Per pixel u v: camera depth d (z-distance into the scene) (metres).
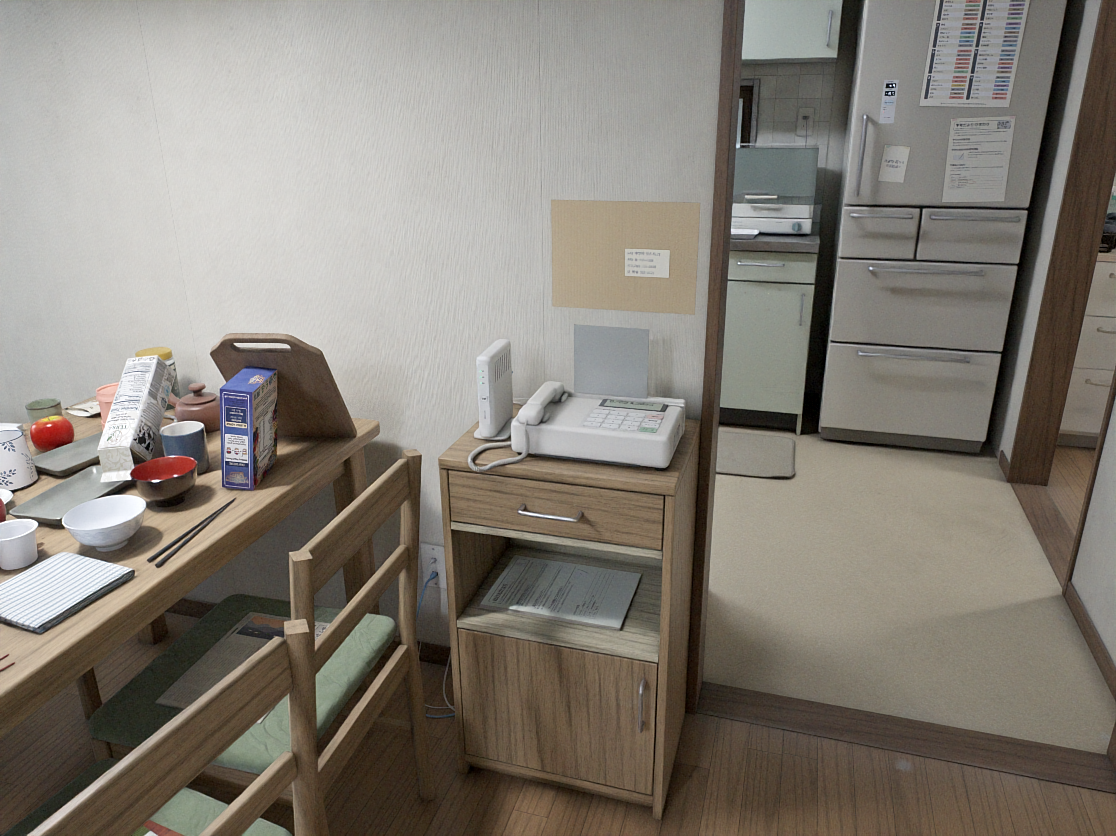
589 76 1.563
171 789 0.831
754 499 3.053
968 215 3.085
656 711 1.613
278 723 1.345
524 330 1.779
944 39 2.919
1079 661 2.149
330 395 1.681
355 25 1.663
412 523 1.509
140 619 1.301
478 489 1.545
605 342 1.605
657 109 1.547
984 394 3.281
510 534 1.559
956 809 1.704
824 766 1.819
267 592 2.270
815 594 2.457
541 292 1.738
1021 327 3.204
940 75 2.959
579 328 1.611
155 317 2.064
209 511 1.480
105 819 0.762
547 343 1.773
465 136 1.673
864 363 3.378
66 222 2.046
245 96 1.788
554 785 1.777
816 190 3.840
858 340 3.354
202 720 0.858
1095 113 2.686
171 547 1.359
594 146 1.604
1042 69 2.866
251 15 1.721
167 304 2.039
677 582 1.580
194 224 1.937
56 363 2.215
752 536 2.791
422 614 2.048
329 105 1.737
